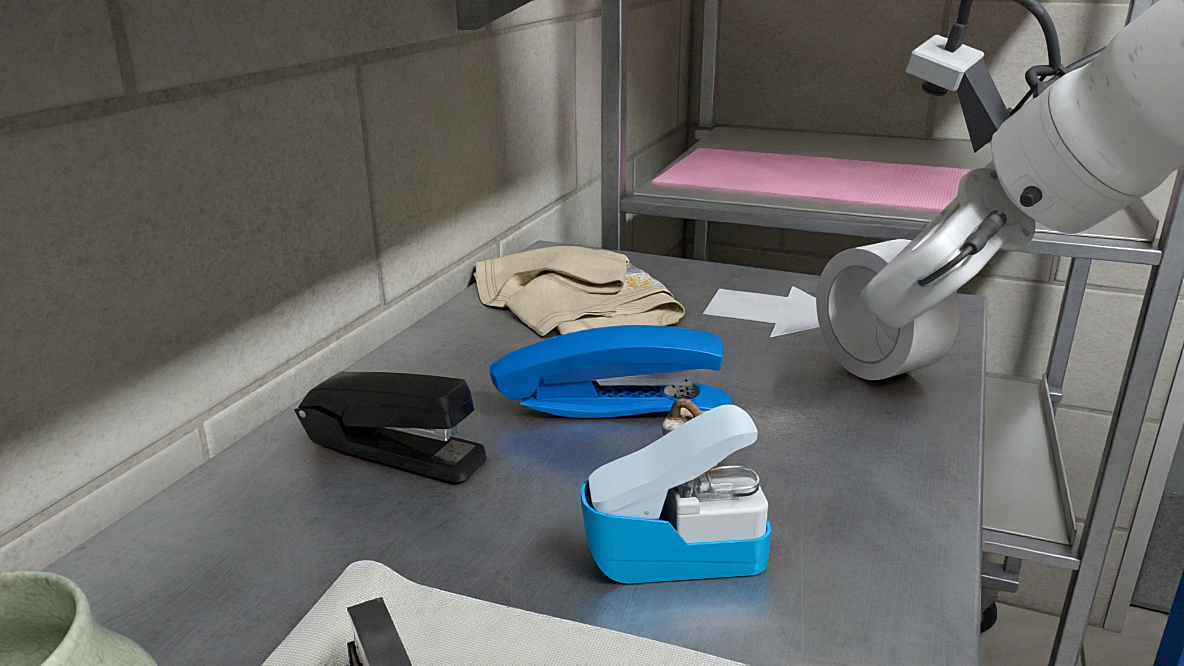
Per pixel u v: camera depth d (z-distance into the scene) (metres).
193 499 0.578
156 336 0.584
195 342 0.616
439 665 0.442
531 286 0.870
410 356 0.773
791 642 0.460
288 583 0.503
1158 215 1.395
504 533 0.544
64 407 0.530
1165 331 0.925
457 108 0.885
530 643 0.454
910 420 0.669
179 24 0.564
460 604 0.481
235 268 0.640
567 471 0.607
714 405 0.671
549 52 1.056
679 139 1.595
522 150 1.029
